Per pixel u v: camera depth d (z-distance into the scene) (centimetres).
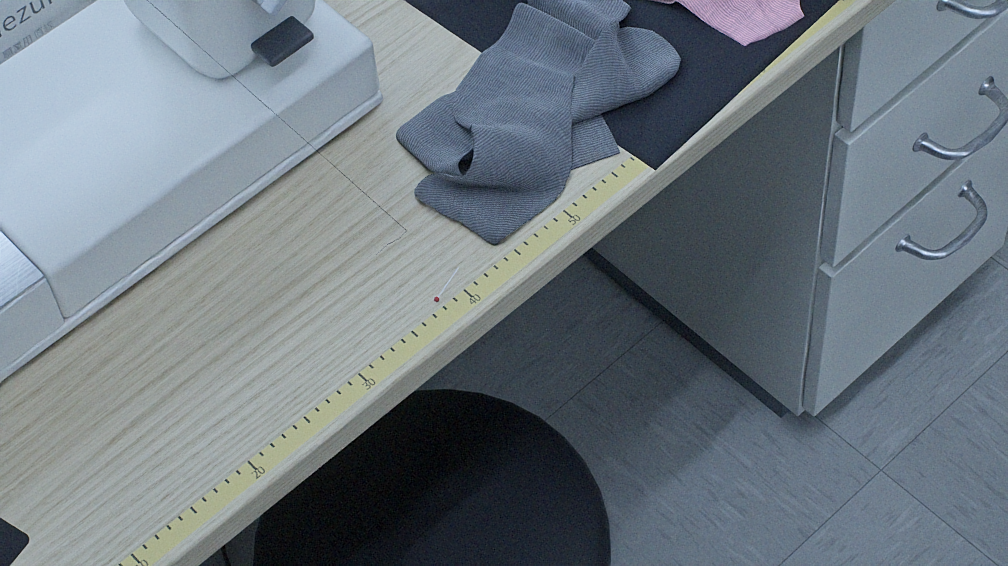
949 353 229.1
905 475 220.2
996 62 192.6
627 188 149.3
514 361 232.0
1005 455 221.0
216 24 141.0
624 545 217.2
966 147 189.2
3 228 140.5
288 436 138.3
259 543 169.4
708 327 223.2
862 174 185.2
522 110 152.0
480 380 230.7
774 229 198.1
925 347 229.8
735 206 201.5
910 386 226.9
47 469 138.0
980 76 191.8
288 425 138.9
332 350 142.4
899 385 227.0
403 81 156.8
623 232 225.3
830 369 211.3
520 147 148.3
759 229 200.5
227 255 147.9
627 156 151.1
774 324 210.4
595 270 238.9
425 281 145.4
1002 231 225.3
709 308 220.1
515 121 151.5
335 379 140.9
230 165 145.3
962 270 223.3
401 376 140.8
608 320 234.6
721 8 158.0
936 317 232.1
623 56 156.0
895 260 205.6
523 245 146.8
